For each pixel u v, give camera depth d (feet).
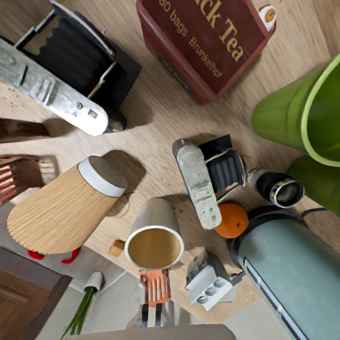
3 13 0.566
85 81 0.463
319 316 0.539
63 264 4.591
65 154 0.742
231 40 0.474
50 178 0.777
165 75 0.665
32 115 0.675
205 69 0.494
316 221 1.034
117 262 1.009
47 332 3.770
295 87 0.496
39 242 0.514
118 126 0.589
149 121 0.724
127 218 0.898
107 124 0.462
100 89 0.551
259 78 0.702
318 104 0.645
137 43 0.619
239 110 0.743
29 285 4.041
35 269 4.317
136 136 0.743
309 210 0.982
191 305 1.230
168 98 0.697
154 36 0.472
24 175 0.761
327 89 0.595
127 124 0.720
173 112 0.720
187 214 0.925
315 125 0.656
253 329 1.844
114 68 0.570
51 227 0.519
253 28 0.470
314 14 0.645
